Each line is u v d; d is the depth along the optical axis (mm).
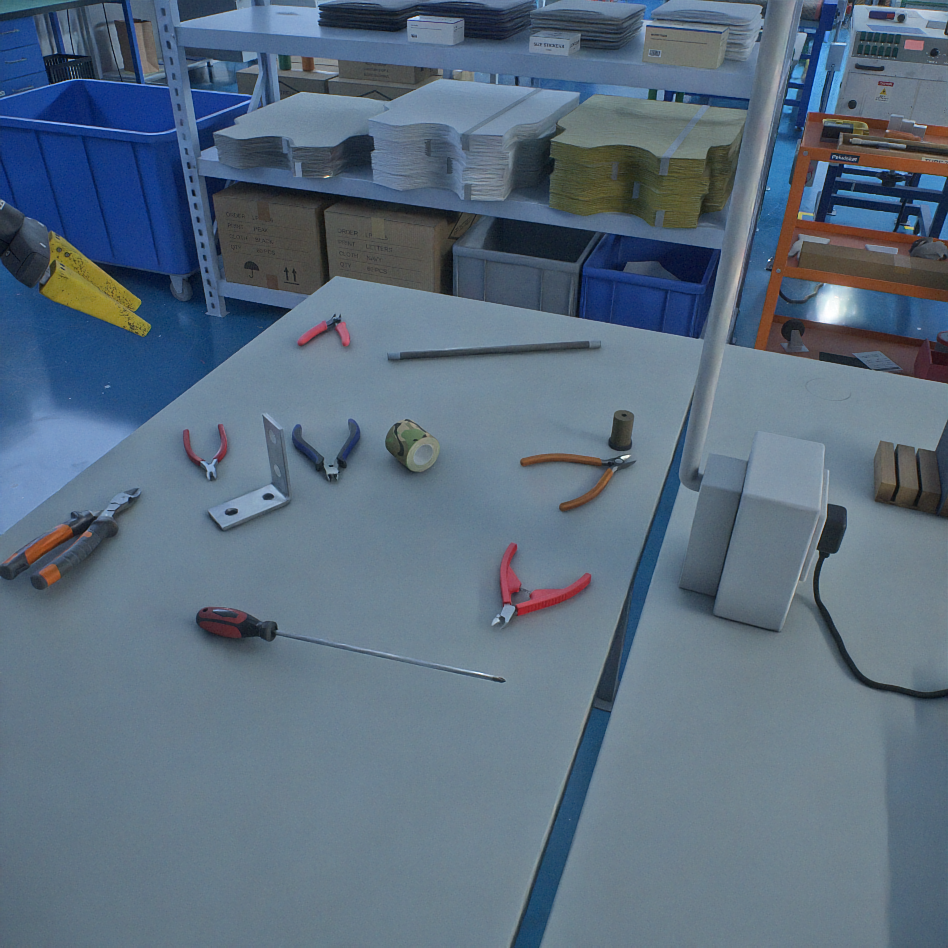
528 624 864
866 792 711
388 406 1203
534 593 887
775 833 679
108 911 617
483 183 2661
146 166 3113
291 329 1394
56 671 800
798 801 703
